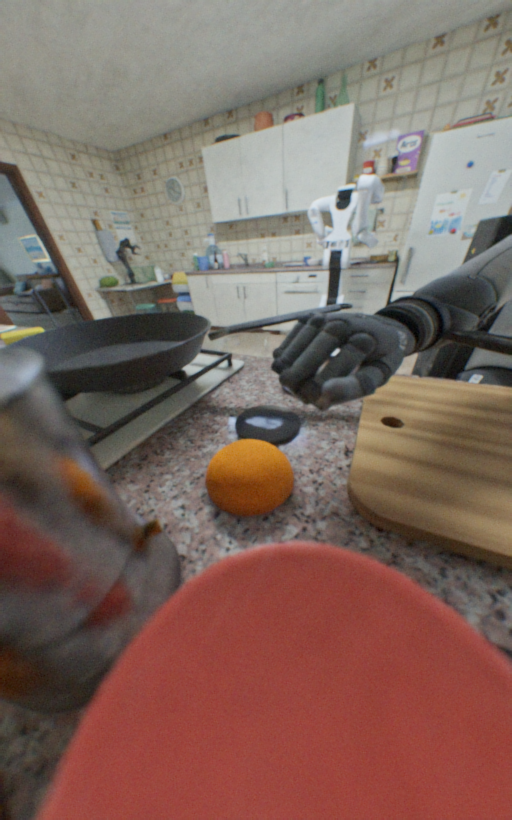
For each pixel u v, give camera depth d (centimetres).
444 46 179.1
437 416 25.5
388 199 239.4
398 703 5.1
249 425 27.5
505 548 14.4
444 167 173.1
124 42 164.4
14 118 238.3
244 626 6.3
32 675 9.0
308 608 6.5
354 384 13.4
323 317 18.0
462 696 5.1
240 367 42.1
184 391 35.3
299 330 19.8
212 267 328.3
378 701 5.1
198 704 5.2
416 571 15.0
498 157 160.8
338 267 213.5
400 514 16.6
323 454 23.9
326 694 5.2
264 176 244.8
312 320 18.1
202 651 5.9
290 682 5.4
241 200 266.1
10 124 243.3
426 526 15.8
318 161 221.1
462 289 23.6
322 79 203.7
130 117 250.9
